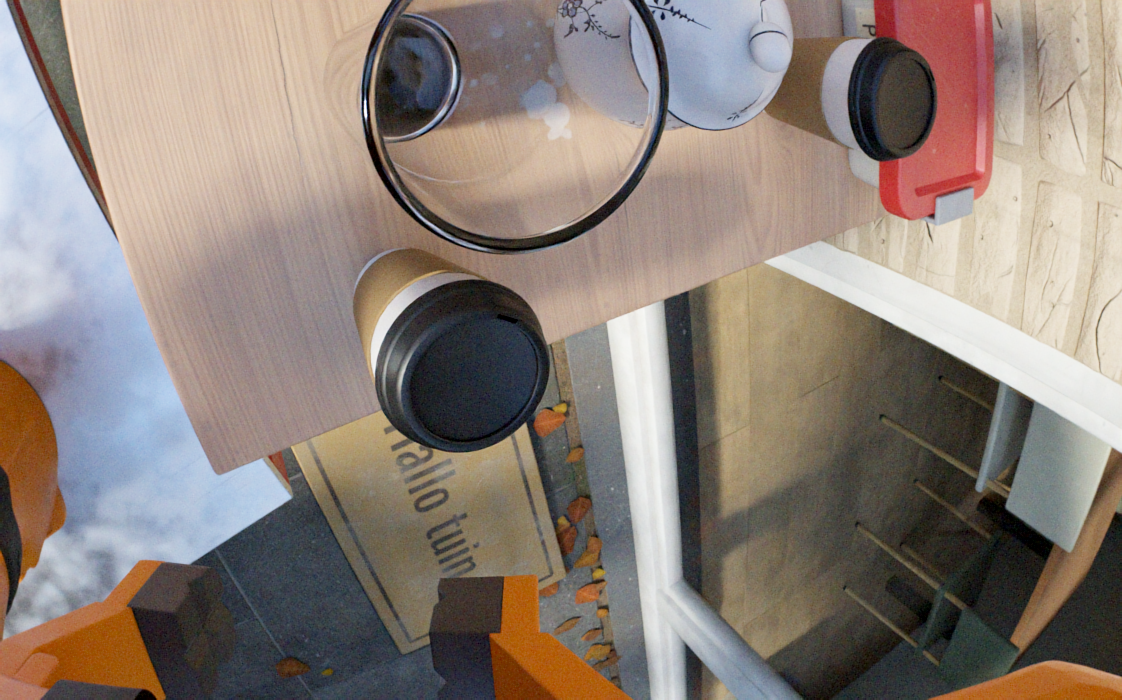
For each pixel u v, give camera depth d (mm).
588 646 1925
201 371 302
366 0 268
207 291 289
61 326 373
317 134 285
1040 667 56
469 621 89
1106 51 317
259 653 1411
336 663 1525
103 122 234
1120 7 286
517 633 86
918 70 292
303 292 312
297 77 270
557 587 1747
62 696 51
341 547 1388
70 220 352
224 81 255
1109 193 368
